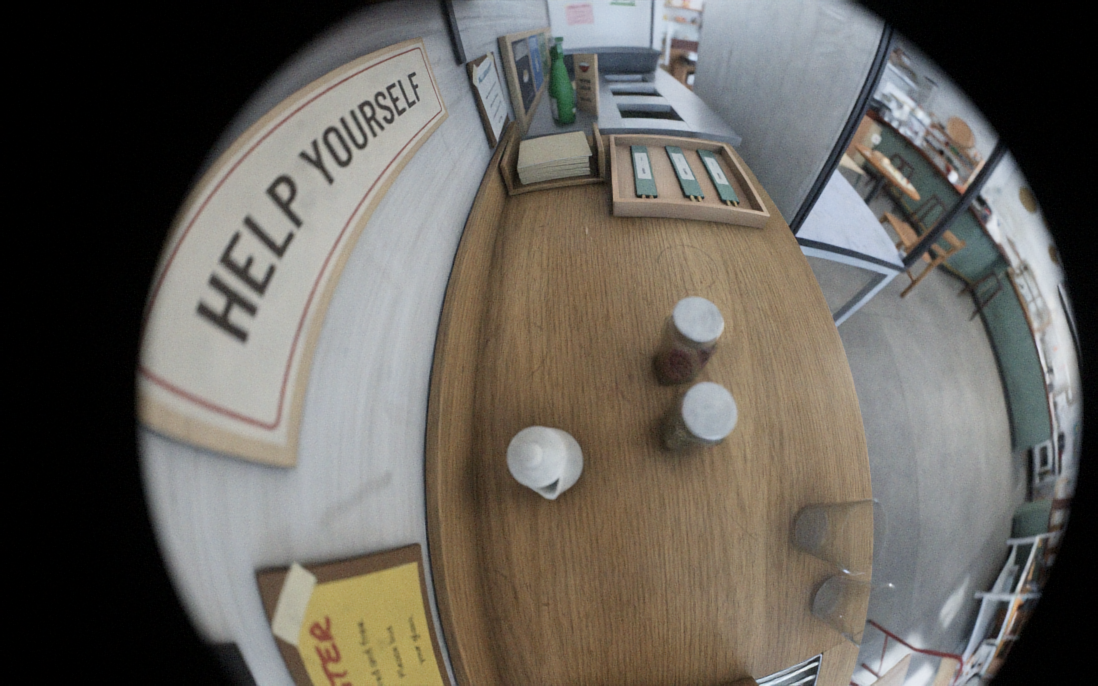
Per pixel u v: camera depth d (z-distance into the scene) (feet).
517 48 0.923
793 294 1.145
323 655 0.182
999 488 3.049
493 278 1.180
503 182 1.272
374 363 0.560
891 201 6.410
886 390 4.127
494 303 1.141
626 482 0.945
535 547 0.889
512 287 1.161
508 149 1.190
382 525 0.520
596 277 1.163
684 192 1.280
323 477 0.369
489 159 1.165
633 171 1.366
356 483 0.464
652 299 1.129
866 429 3.940
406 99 0.355
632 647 0.782
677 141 1.412
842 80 0.486
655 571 0.862
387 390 0.611
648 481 0.945
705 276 1.163
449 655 0.589
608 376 1.044
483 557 0.876
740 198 1.307
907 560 3.158
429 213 0.735
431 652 0.488
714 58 1.500
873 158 3.170
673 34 5.833
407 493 0.648
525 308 1.129
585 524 0.910
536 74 1.589
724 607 0.814
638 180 1.301
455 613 0.632
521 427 0.999
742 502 0.916
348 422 0.463
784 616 0.782
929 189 3.981
